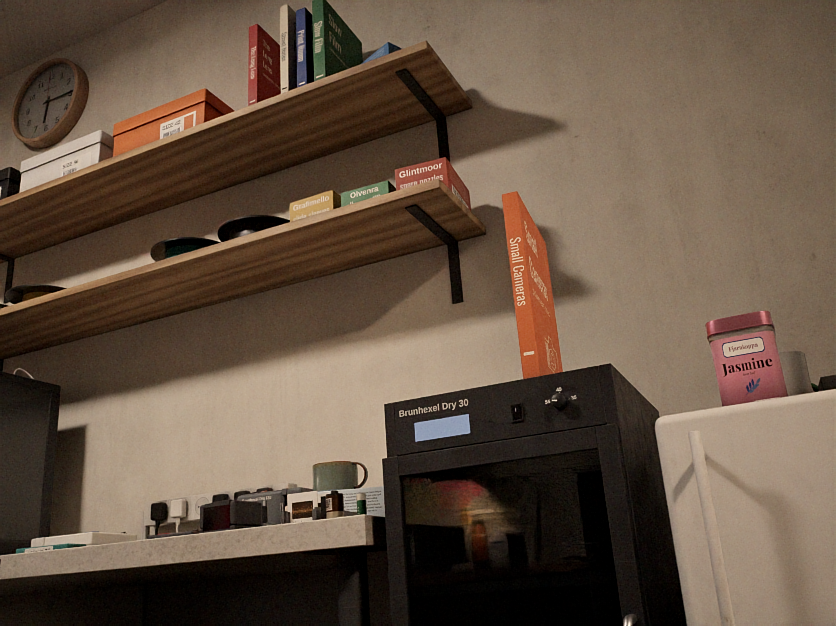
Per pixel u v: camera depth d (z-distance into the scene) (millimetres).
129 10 2448
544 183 1683
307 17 1830
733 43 1586
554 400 929
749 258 1456
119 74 2420
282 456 1776
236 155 1933
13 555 1224
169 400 1965
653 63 1650
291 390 1815
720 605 740
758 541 779
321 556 1146
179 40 2340
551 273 1618
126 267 2165
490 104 1798
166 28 2383
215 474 1842
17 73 2670
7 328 2042
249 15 2236
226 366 1917
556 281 1609
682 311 1482
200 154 1916
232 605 1725
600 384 922
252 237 1661
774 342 918
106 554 1144
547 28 1789
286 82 1787
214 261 1739
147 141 1937
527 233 1077
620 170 1616
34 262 2345
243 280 1853
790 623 747
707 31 1617
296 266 1798
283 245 1687
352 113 1801
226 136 1851
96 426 2049
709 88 1581
